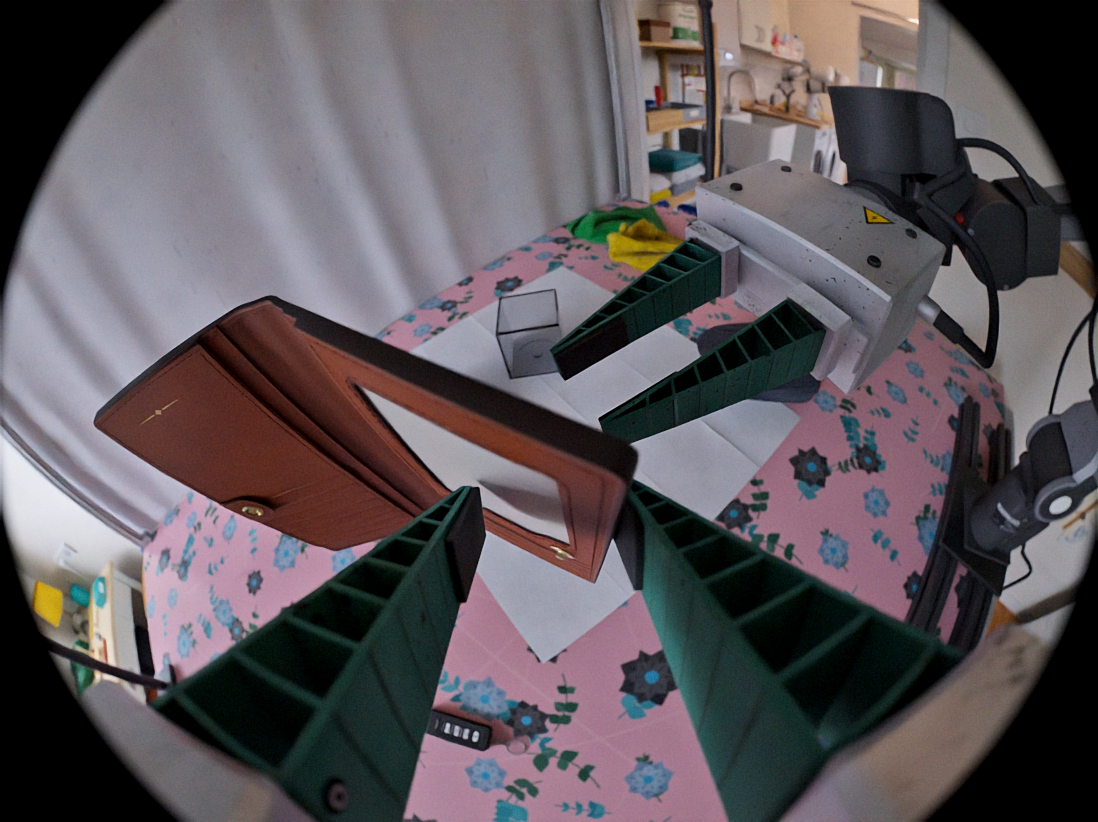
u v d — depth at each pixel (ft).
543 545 0.446
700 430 1.315
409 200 1.731
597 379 1.545
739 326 1.494
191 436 0.307
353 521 0.624
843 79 4.375
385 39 1.072
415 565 0.174
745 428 1.285
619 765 0.680
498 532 0.603
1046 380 1.159
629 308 0.477
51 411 0.644
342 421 0.412
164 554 1.242
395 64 1.195
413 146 1.547
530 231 2.383
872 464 1.074
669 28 3.167
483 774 0.695
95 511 0.939
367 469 0.506
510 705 0.835
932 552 0.777
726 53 4.157
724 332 1.487
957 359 1.253
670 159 5.020
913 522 0.890
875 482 1.029
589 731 0.761
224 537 1.291
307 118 1.118
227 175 1.014
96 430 0.925
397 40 1.111
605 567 1.069
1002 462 0.777
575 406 1.475
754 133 5.601
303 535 0.610
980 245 0.314
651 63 4.519
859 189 0.425
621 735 0.740
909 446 1.068
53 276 0.489
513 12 1.315
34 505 1.198
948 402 1.126
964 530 0.700
